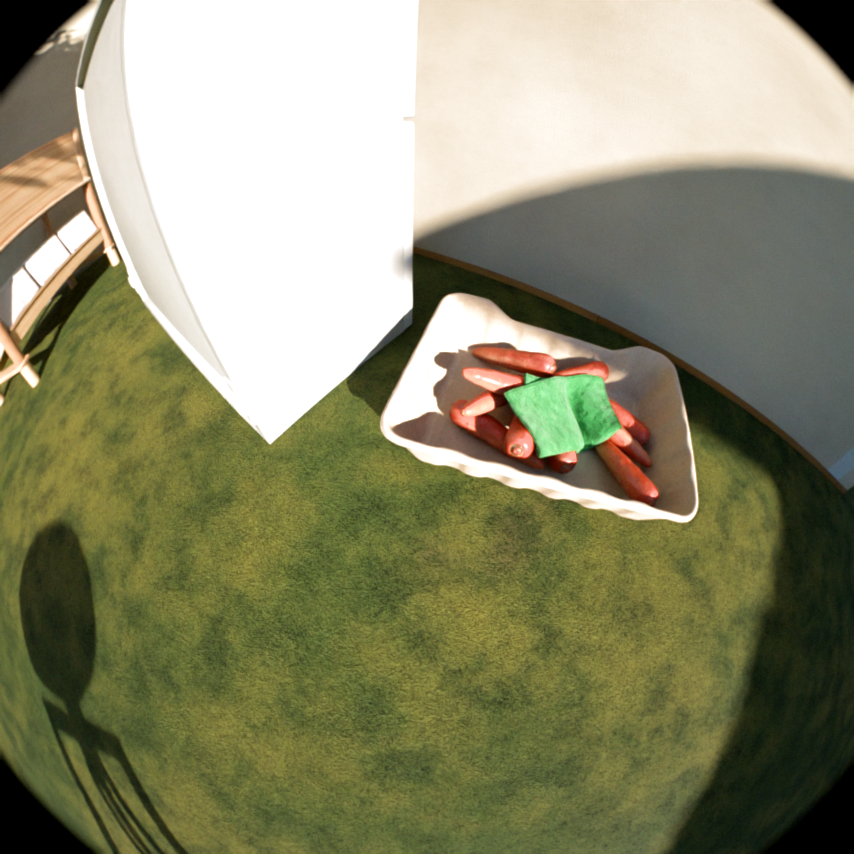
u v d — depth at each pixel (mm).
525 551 408
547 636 344
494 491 456
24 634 196
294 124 230
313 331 442
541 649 335
